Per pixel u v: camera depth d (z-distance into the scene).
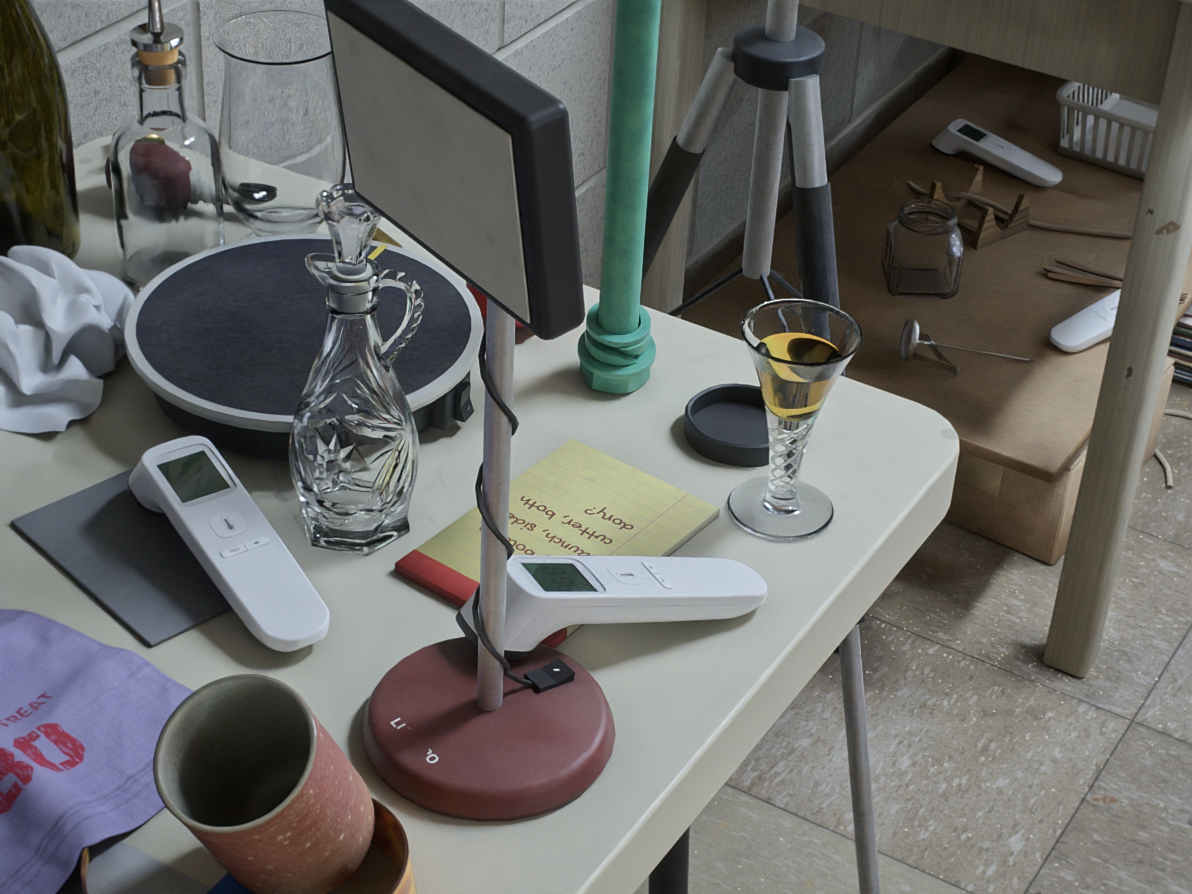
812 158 1.653
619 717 1.086
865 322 2.417
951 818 2.113
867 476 1.260
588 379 1.317
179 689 1.084
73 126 1.545
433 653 1.092
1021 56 2.005
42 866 0.981
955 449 1.286
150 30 1.299
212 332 1.270
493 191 0.837
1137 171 2.707
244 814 0.995
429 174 0.875
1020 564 2.438
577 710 1.063
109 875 0.985
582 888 0.994
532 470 1.239
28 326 1.281
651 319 1.384
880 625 2.341
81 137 1.556
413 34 0.852
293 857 0.930
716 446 1.258
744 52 1.644
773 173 1.713
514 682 1.074
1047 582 2.414
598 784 1.048
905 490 1.250
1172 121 1.945
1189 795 2.154
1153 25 1.926
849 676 1.784
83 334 1.298
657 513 1.212
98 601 1.138
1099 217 2.633
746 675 1.116
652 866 1.061
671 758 1.064
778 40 1.650
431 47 0.844
